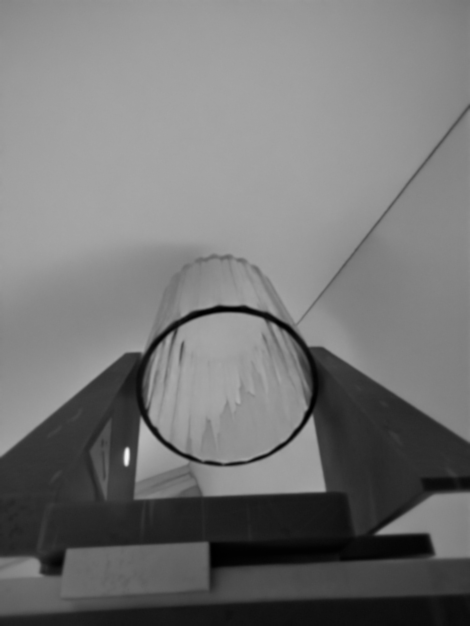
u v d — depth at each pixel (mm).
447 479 79
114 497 119
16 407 288
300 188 262
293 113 216
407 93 246
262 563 82
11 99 150
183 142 197
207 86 182
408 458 86
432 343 312
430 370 315
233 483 502
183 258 257
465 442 93
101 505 72
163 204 219
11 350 244
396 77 232
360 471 112
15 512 75
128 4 146
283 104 209
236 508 72
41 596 68
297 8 177
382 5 195
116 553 68
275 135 221
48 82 152
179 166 206
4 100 150
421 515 328
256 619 66
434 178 303
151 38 158
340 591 69
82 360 284
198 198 227
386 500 95
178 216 230
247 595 69
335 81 214
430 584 70
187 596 69
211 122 196
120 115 173
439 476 80
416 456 87
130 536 69
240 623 66
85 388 131
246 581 70
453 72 252
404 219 322
